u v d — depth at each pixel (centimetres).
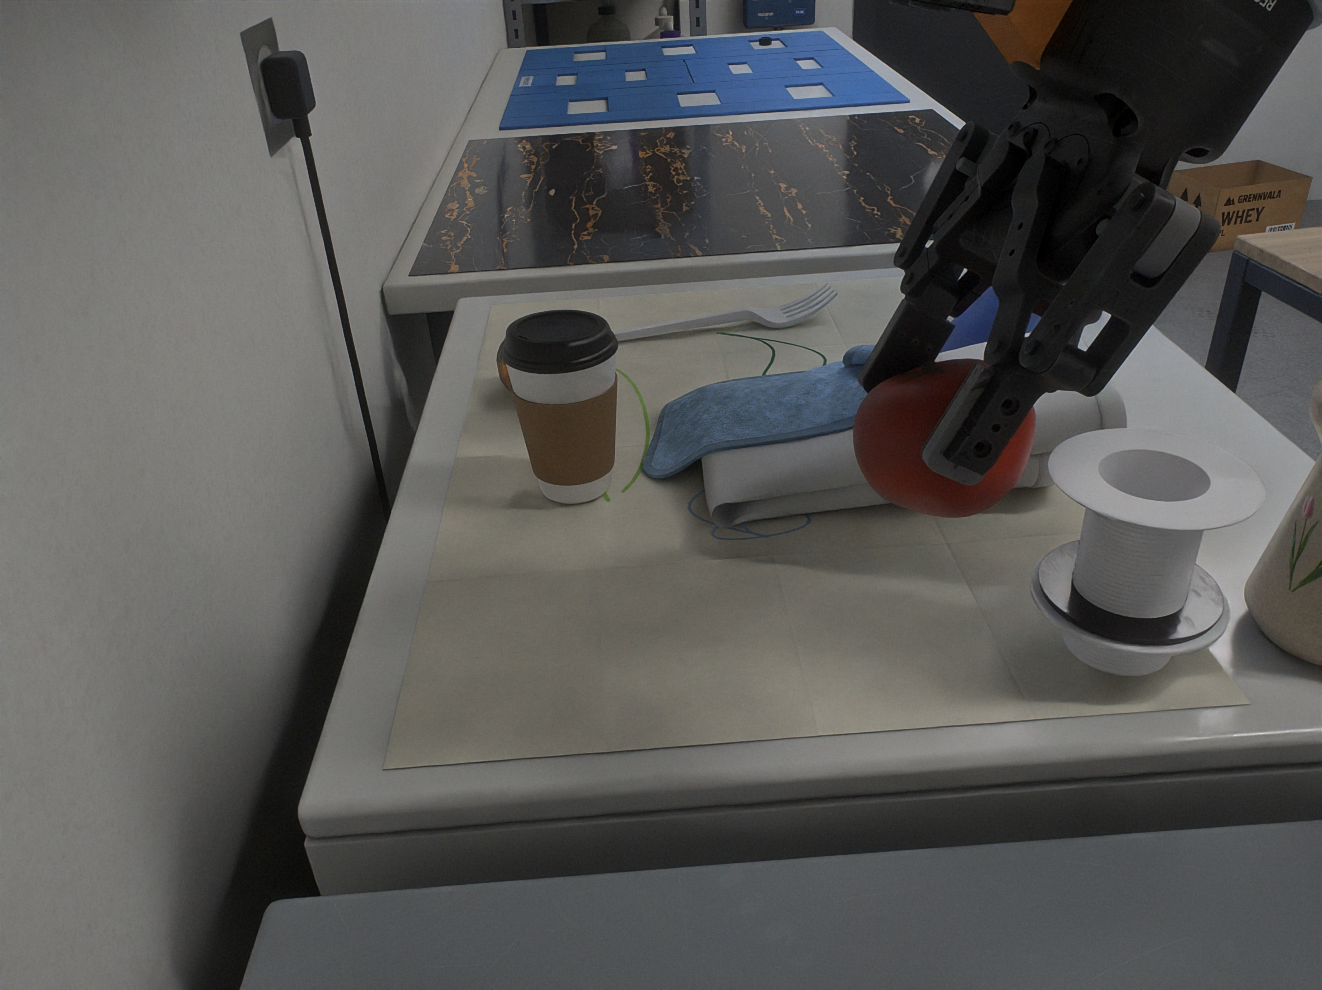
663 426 69.9
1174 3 29.6
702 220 110.2
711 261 99.5
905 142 133.5
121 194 49.5
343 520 81.7
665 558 58.0
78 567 43.4
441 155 138.9
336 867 45.8
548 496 63.4
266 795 62.0
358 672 51.3
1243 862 39.4
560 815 44.9
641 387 76.7
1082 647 48.6
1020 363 31.4
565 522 61.7
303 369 74.5
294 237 74.7
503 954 37.7
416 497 65.2
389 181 106.6
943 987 35.7
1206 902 38.0
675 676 49.7
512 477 66.5
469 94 169.9
